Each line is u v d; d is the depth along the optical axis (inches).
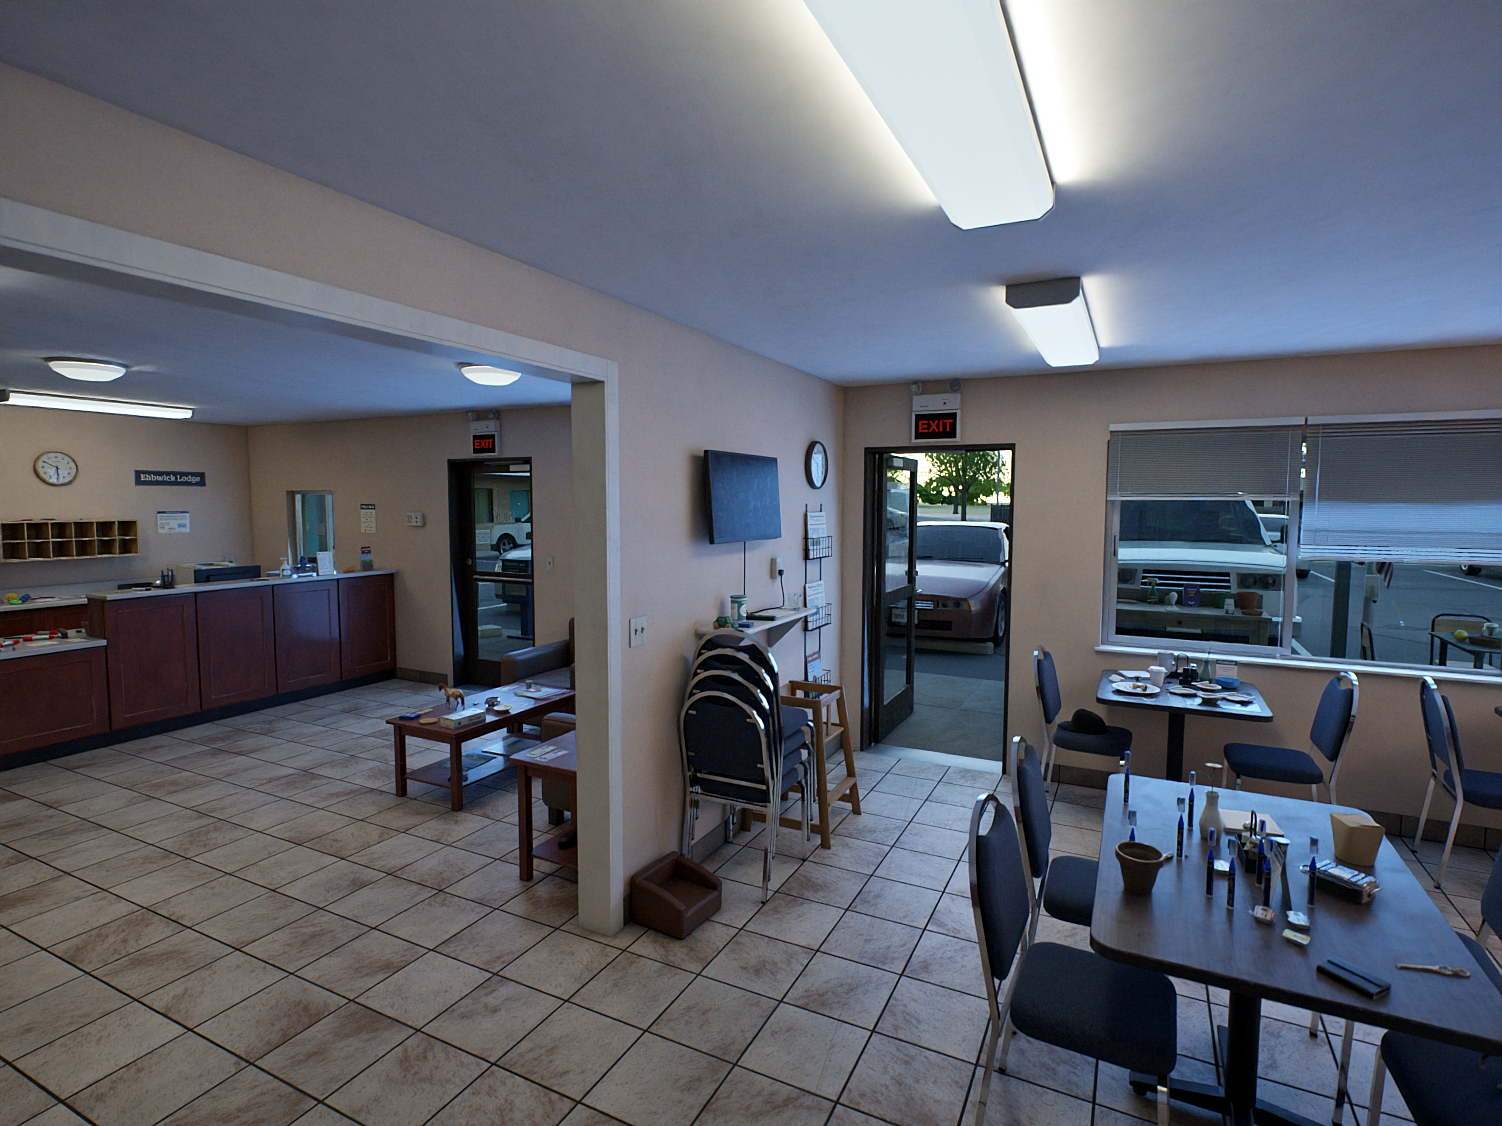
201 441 307.54
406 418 279.93
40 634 214.57
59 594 267.96
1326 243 89.52
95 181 58.28
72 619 259.11
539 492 254.03
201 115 60.67
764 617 149.89
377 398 231.56
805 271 101.28
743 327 134.28
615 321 115.71
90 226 57.73
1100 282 105.81
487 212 80.92
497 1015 101.55
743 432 154.01
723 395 146.16
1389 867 81.82
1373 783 158.82
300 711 245.91
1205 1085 86.39
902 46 45.68
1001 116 53.97
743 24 48.76
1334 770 140.19
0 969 111.00
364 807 169.69
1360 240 88.45
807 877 139.02
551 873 140.21
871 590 209.83
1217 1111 84.59
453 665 277.21
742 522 146.06
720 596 148.02
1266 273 101.34
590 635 117.60
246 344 151.01
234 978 109.13
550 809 160.88
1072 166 69.22
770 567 167.65
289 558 316.65
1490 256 94.01
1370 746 158.63
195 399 235.77
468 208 79.83
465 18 48.27
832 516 200.23
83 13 47.95
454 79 55.29
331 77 55.10
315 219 73.69
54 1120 84.15
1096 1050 71.88
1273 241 88.90
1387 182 72.41
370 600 279.88
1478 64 52.89
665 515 129.84
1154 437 171.48
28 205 54.51
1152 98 57.50
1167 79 54.91
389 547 288.59
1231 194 75.38
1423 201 76.94
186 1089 88.64
